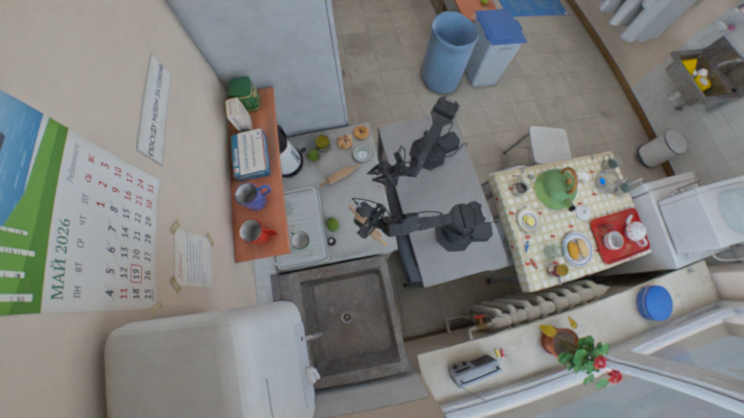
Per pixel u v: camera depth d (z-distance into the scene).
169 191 0.654
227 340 0.363
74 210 0.382
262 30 0.913
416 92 2.684
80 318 0.355
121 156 0.508
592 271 1.452
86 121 0.428
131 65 0.563
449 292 2.137
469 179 1.556
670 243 1.382
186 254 0.676
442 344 1.658
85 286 0.376
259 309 0.474
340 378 1.213
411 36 2.909
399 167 1.196
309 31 0.962
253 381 0.365
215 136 0.968
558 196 1.482
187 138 0.778
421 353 1.269
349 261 1.502
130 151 0.536
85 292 0.374
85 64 0.434
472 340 1.286
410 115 2.606
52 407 0.286
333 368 1.311
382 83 2.718
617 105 2.662
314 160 1.493
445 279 1.397
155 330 0.368
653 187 1.491
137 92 0.578
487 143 2.517
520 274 1.516
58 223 0.350
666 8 1.818
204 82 0.936
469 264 1.417
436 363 1.247
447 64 2.289
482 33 2.237
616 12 2.122
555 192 1.485
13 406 0.255
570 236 1.495
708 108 1.874
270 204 1.002
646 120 2.533
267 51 1.004
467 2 2.461
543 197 1.547
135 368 0.344
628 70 2.607
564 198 1.477
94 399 0.339
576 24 3.019
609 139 2.536
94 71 0.454
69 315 0.338
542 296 1.603
